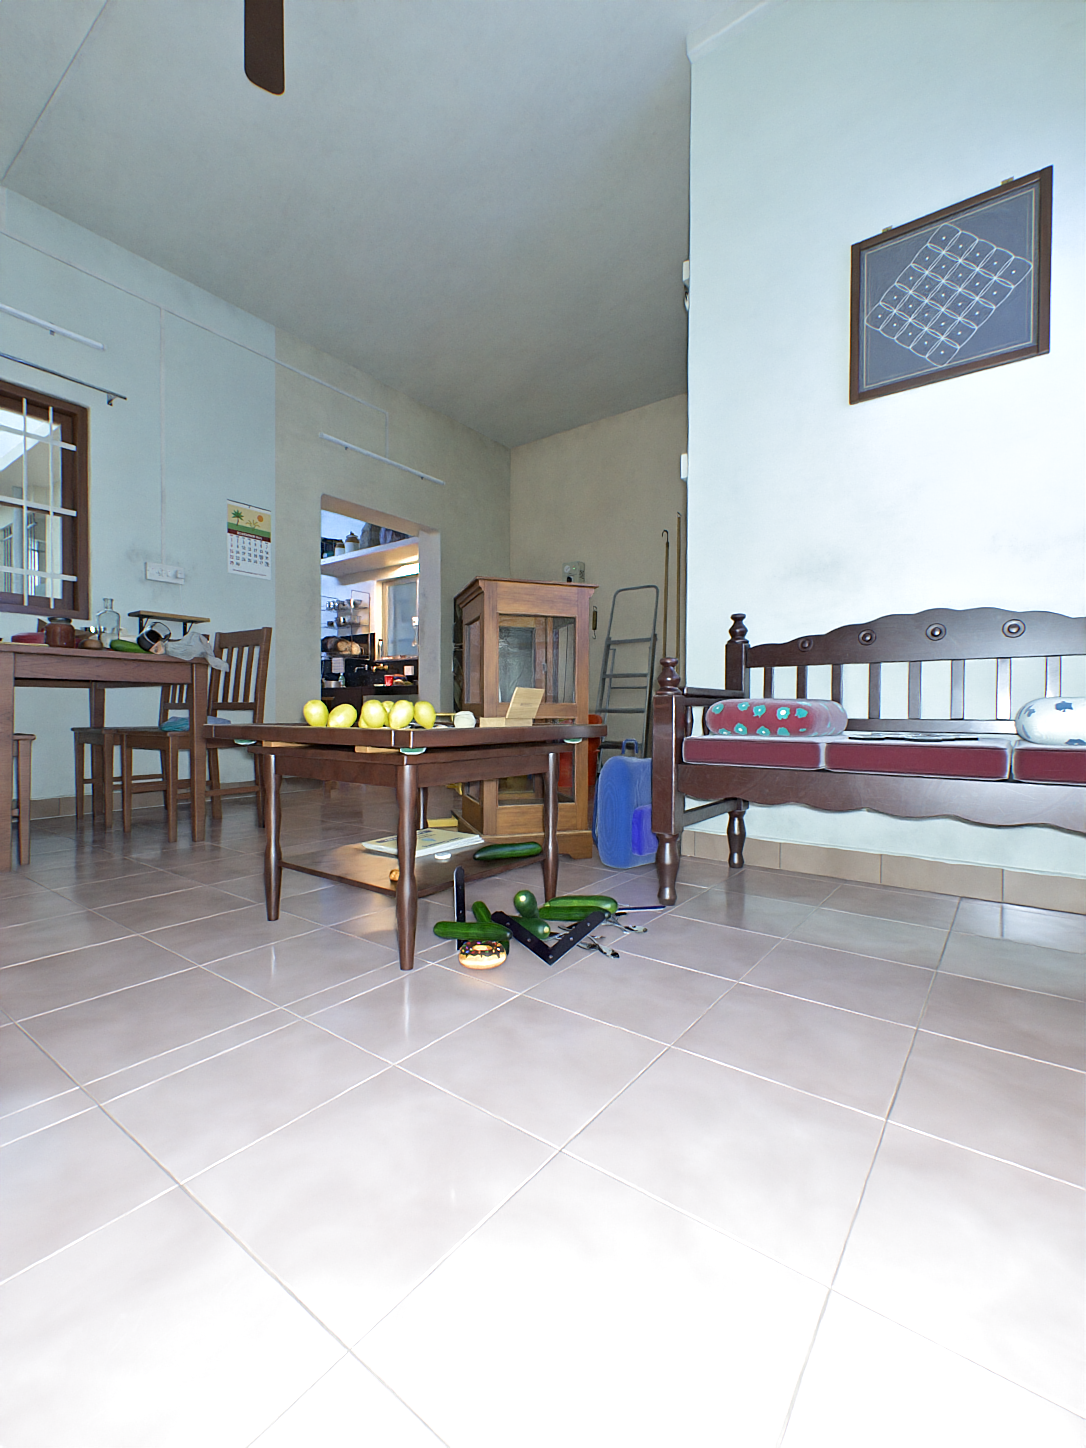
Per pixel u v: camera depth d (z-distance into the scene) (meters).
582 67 2.448
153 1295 0.586
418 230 3.281
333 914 1.686
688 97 2.565
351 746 1.553
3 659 2.091
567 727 1.604
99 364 3.334
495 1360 0.529
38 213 3.121
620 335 4.188
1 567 3.072
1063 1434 0.477
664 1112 0.858
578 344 4.292
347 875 1.483
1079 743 1.332
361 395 4.647
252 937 1.513
